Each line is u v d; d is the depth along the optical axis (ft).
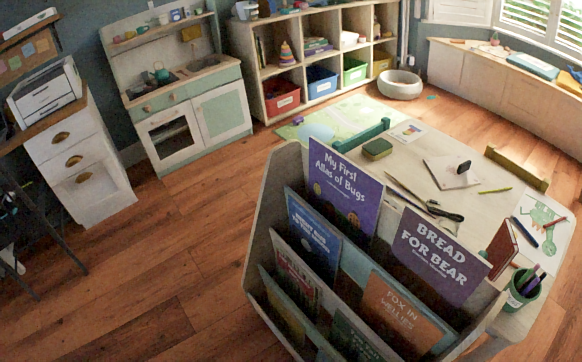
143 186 5.842
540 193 2.490
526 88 5.518
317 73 8.015
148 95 4.879
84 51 4.553
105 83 5.187
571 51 4.886
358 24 7.352
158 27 4.962
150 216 5.163
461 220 2.395
